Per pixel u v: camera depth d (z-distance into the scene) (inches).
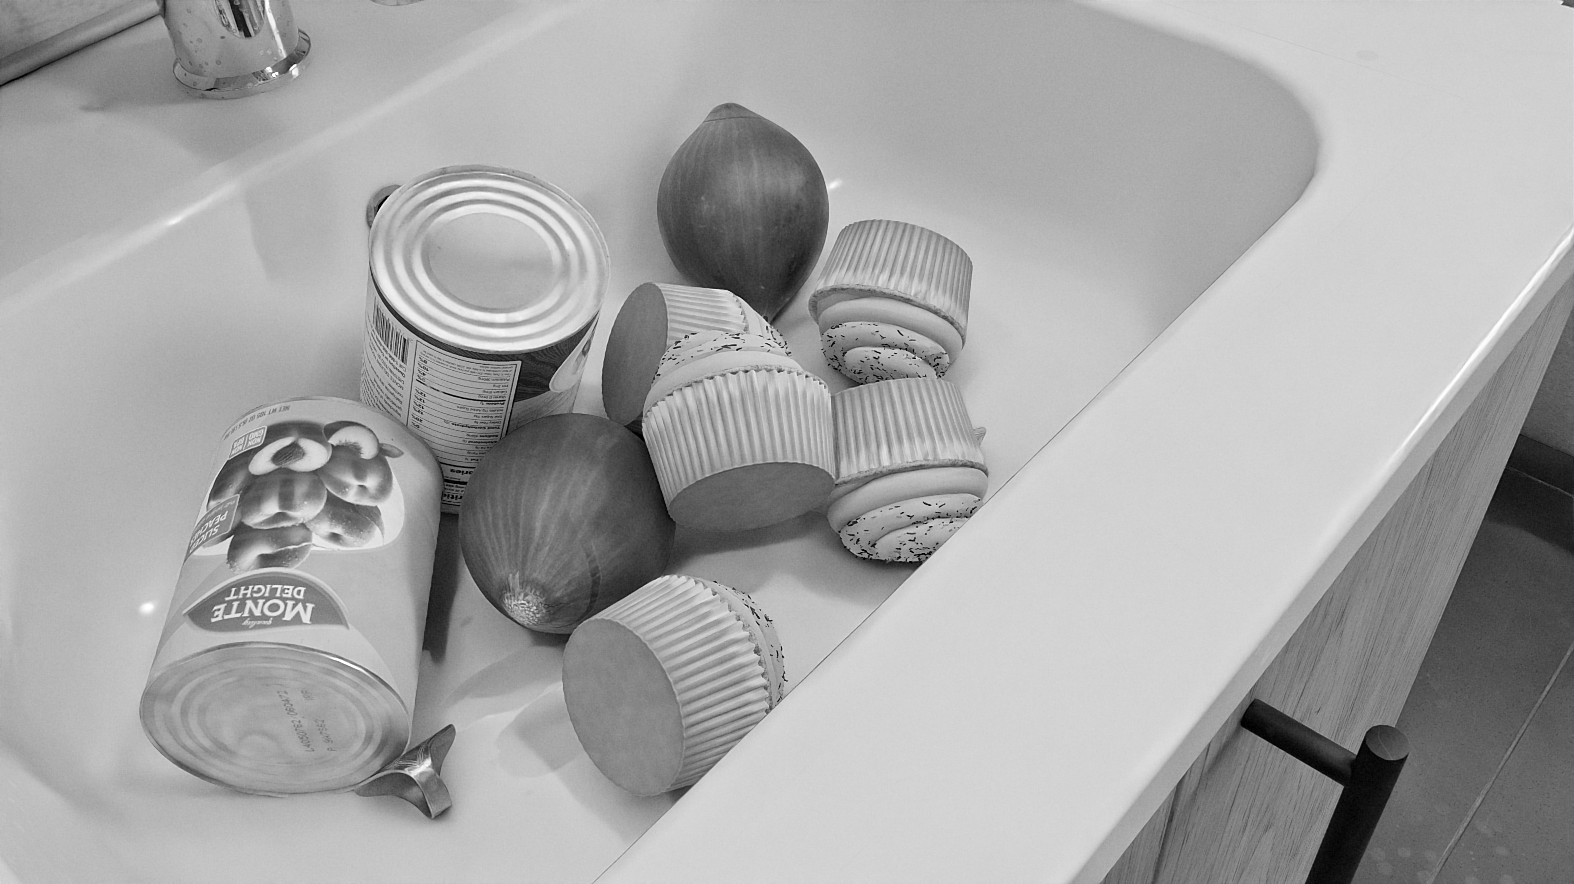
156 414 18.98
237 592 15.86
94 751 17.49
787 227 21.97
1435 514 21.22
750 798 11.86
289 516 16.67
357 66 21.09
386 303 17.22
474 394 17.84
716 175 21.82
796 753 12.15
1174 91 21.00
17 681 17.40
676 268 24.19
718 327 19.92
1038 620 13.02
